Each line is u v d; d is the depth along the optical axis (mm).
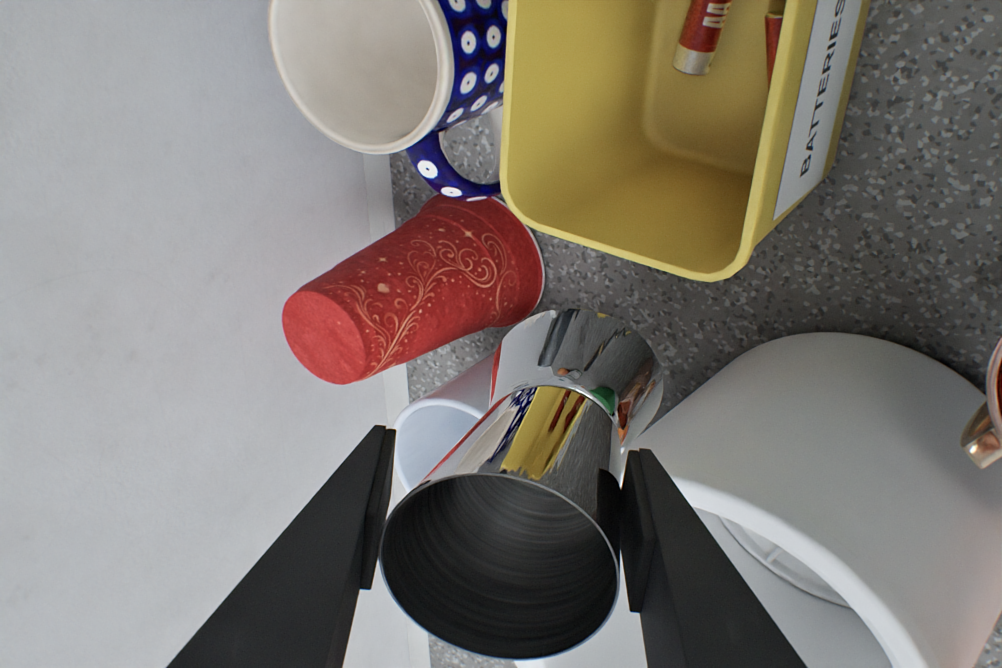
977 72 393
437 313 502
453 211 536
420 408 509
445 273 507
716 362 511
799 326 478
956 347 441
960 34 390
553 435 210
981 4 382
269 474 588
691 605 170
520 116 409
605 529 191
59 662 510
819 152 409
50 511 481
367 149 442
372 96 475
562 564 226
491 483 244
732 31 435
